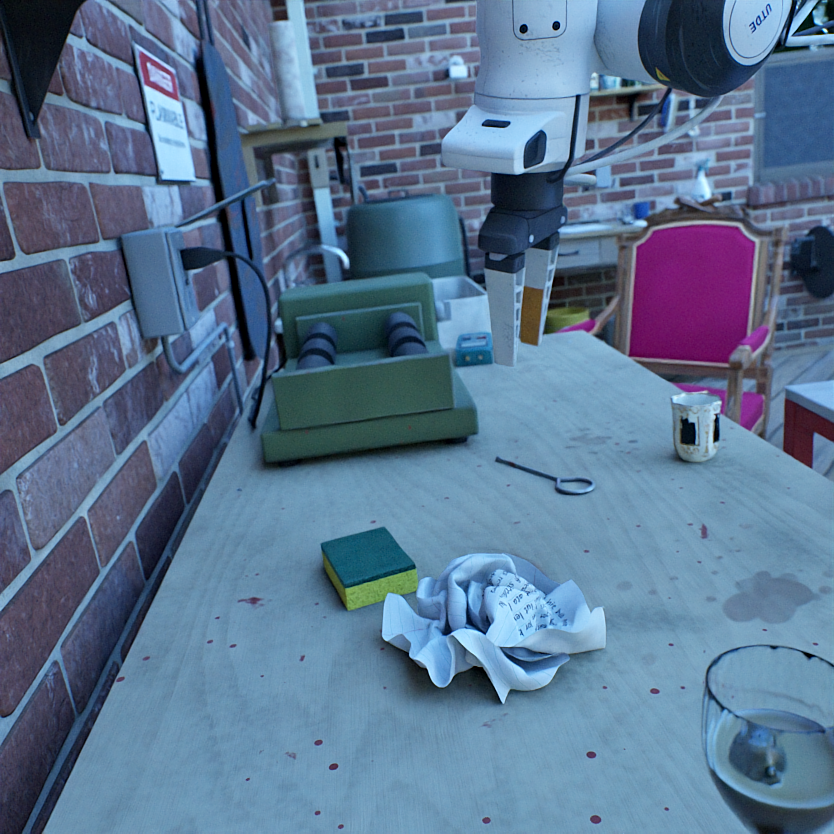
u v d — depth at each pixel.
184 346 1.109
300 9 3.736
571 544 0.639
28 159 0.654
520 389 1.104
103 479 0.737
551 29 0.538
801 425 1.054
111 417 0.770
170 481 0.952
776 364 4.242
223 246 1.547
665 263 2.660
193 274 1.244
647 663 0.478
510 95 0.564
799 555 0.581
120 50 0.984
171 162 1.157
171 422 0.983
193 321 0.935
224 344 1.418
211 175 1.508
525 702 0.456
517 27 0.541
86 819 0.407
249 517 0.770
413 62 3.916
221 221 1.582
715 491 0.705
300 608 0.590
